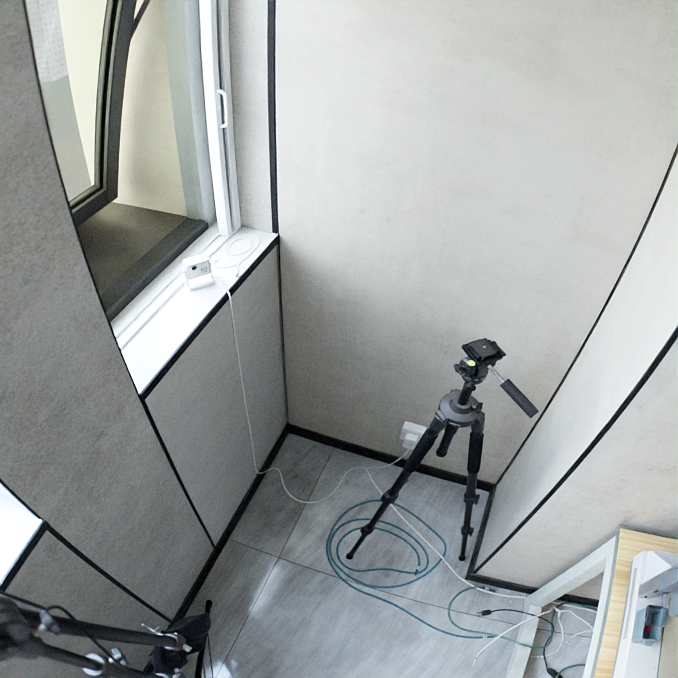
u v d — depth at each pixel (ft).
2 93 1.535
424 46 3.019
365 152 3.769
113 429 3.077
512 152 3.370
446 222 3.980
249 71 3.544
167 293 3.987
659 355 2.523
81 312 2.493
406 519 6.244
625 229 3.451
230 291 4.069
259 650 4.900
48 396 2.405
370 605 5.387
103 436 2.986
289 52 3.339
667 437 2.931
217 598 5.333
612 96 2.804
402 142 3.609
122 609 3.715
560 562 4.670
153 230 4.671
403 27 2.961
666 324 2.547
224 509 5.582
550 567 4.823
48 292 2.213
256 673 4.686
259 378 5.426
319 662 4.838
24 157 1.789
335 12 3.013
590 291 3.947
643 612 2.823
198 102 3.793
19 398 2.195
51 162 1.948
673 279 2.596
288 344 5.757
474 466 4.351
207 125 4.023
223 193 4.227
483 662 4.843
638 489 3.410
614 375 3.240
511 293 4.250
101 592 3.331
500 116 3.209
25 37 1.499
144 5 3.167
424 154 3.621
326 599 5.422
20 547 2.369
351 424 6.502
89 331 2.601
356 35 3.102
